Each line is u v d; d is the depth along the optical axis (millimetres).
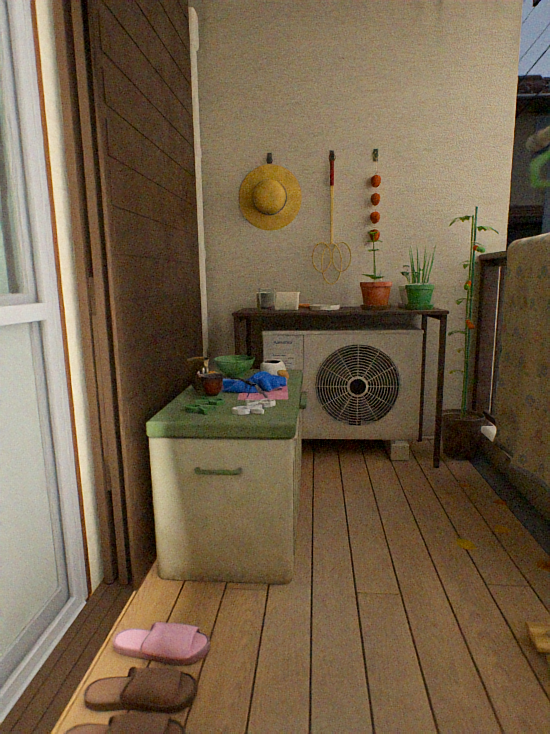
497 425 2135
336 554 1571
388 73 2355
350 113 2404
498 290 2503
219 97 2442
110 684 1043
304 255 2554
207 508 1391
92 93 1186
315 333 2297
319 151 2450
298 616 1284
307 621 1265
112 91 1216
